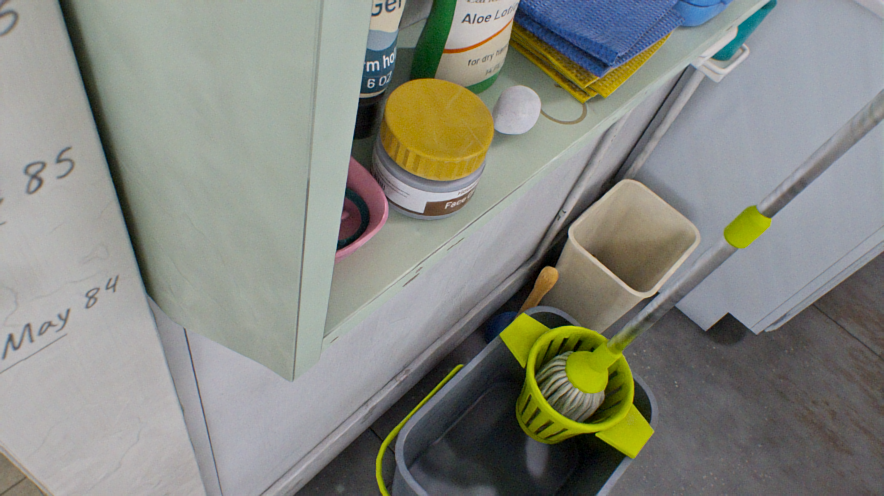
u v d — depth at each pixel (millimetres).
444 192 315
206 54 176
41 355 335
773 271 1329
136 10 191
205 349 521
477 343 1393
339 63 148
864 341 1627
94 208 291
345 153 179
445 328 1223
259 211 209
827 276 1254
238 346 316
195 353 513
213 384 582
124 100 240
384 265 314
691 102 1254
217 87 182
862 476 1412
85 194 282
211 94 187
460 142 305
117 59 223
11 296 290
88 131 260
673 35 476
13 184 250
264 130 176
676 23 432
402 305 879
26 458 393
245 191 208
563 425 1007
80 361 365
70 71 235
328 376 846
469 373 1060
